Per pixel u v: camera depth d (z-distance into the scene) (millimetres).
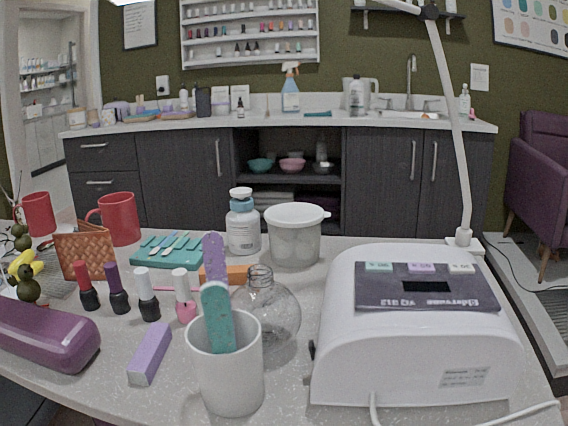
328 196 1880
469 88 1814
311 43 1872
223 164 1692
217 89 2001
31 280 485
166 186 1783
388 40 1802
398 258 429
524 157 1662
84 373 385
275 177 1713
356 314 342
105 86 2150
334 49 1872
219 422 333
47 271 627
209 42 1925
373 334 307
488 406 317
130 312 515
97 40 2027
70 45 3458
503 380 304
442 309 324
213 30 1921
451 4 1595
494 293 368
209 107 1742
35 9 2430
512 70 1716
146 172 1773
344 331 327
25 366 377
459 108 1676
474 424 298
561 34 1536
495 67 1735
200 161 1705
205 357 305
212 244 346
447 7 1619
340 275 431
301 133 2065
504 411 303
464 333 291
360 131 1535
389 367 315
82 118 1802
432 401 326
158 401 356
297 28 1852
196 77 2048
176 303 540
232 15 1819
